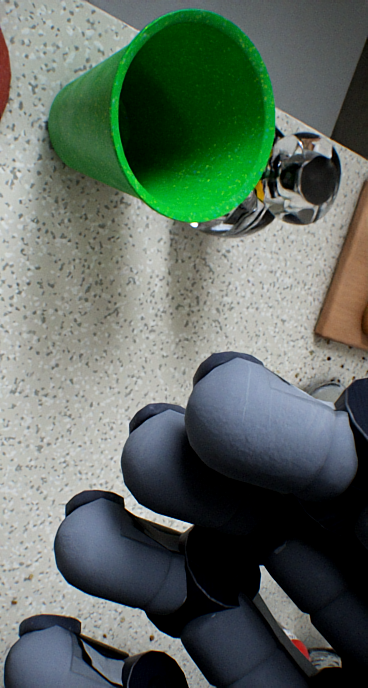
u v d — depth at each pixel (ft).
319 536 0.258
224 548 0.296
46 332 1.150
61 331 1.167
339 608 0.251
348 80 2.740
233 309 1.403
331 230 1.521
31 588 1.284
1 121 1.002
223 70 0.890
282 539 0.266
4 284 1.079
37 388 1.170
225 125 0.945
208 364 0.237
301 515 0.259
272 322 1.486
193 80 0.943
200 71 0.918
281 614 1.841
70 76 1.047
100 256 1.173
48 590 1.311
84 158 0.918
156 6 2.125
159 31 0.759
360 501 0.224
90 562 0.266
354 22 2.670
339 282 1.540
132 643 1.504
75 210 1.119
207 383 0.224
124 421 1.309
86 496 0.289
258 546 0.277
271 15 2.410
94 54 1.061
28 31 0.988
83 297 1.175
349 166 1.498
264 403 0.212
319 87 2.652
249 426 0.210
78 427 1.246
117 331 1.240
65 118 0.938
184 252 1.283
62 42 1.024
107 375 1.254
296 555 0.259
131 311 1.246
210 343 1.390
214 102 0.945
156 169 1.035
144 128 1.083
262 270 1.423
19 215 1.062
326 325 1.550
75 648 0.271
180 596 0.280
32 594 1.290
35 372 1.159
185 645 0.290
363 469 0.217
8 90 0.977
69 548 0.271
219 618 0.278
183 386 1.378
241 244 1.366
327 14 2.571
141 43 0.745
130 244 1.204
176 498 0.254
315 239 1.497
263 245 1.404
